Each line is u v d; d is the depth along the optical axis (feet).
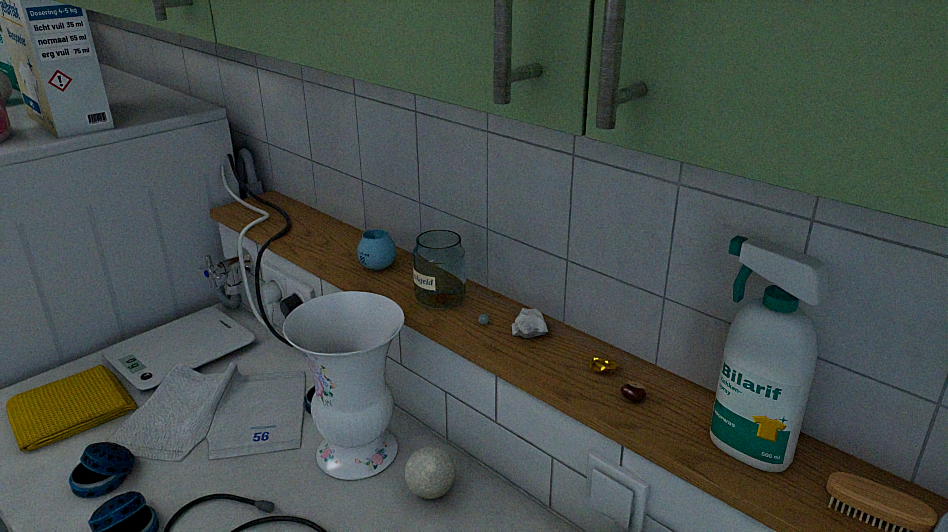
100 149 4.202
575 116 1.620
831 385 2.588
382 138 3.921
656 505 2.785
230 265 4.498
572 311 3.356
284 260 4.253
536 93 1.676
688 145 1.451
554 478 3.166
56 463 3.554
